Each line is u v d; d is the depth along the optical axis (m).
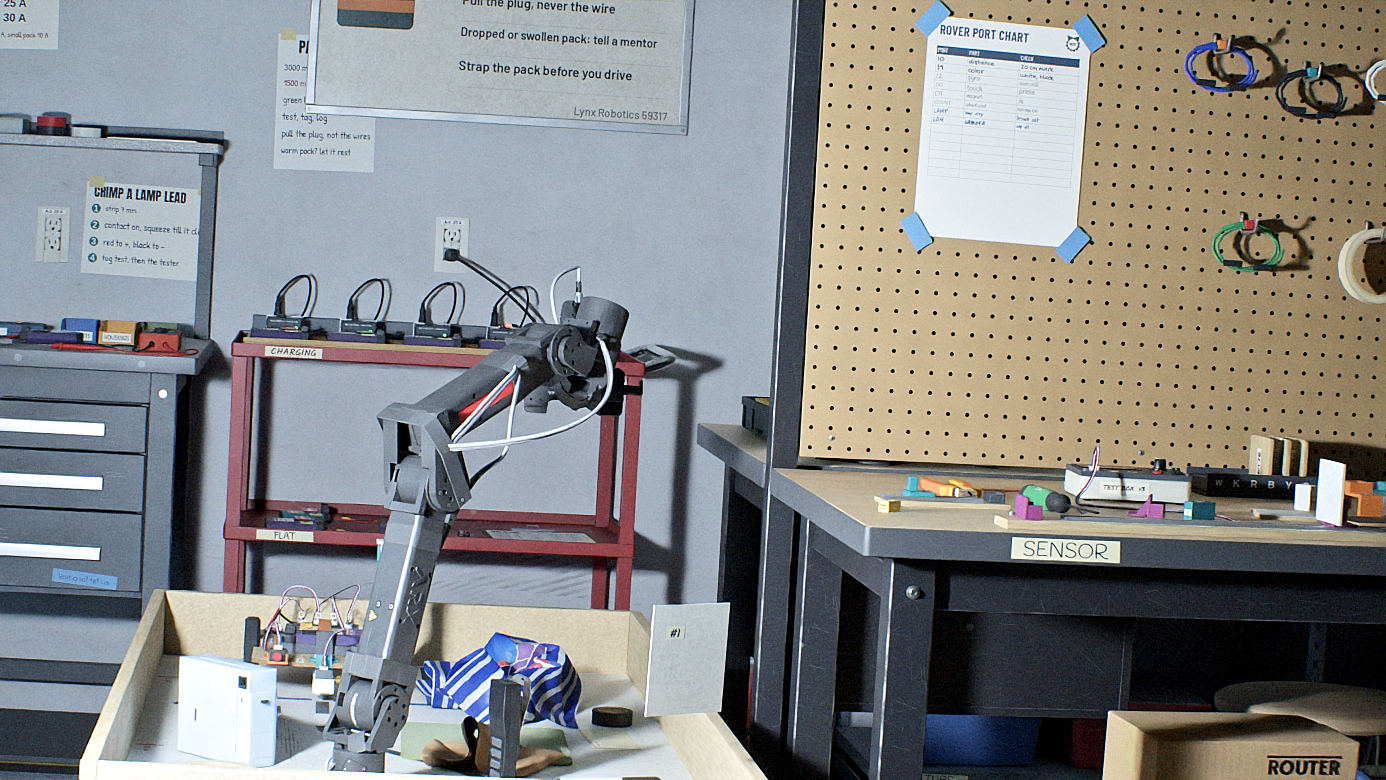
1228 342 3.651
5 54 5.758
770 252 5.990
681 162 5.952
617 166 5.936
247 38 5.819
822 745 3.535
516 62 5.887
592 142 5.926
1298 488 3.405
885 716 2.998
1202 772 3.250
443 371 5.920
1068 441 3.633
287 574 5.909
